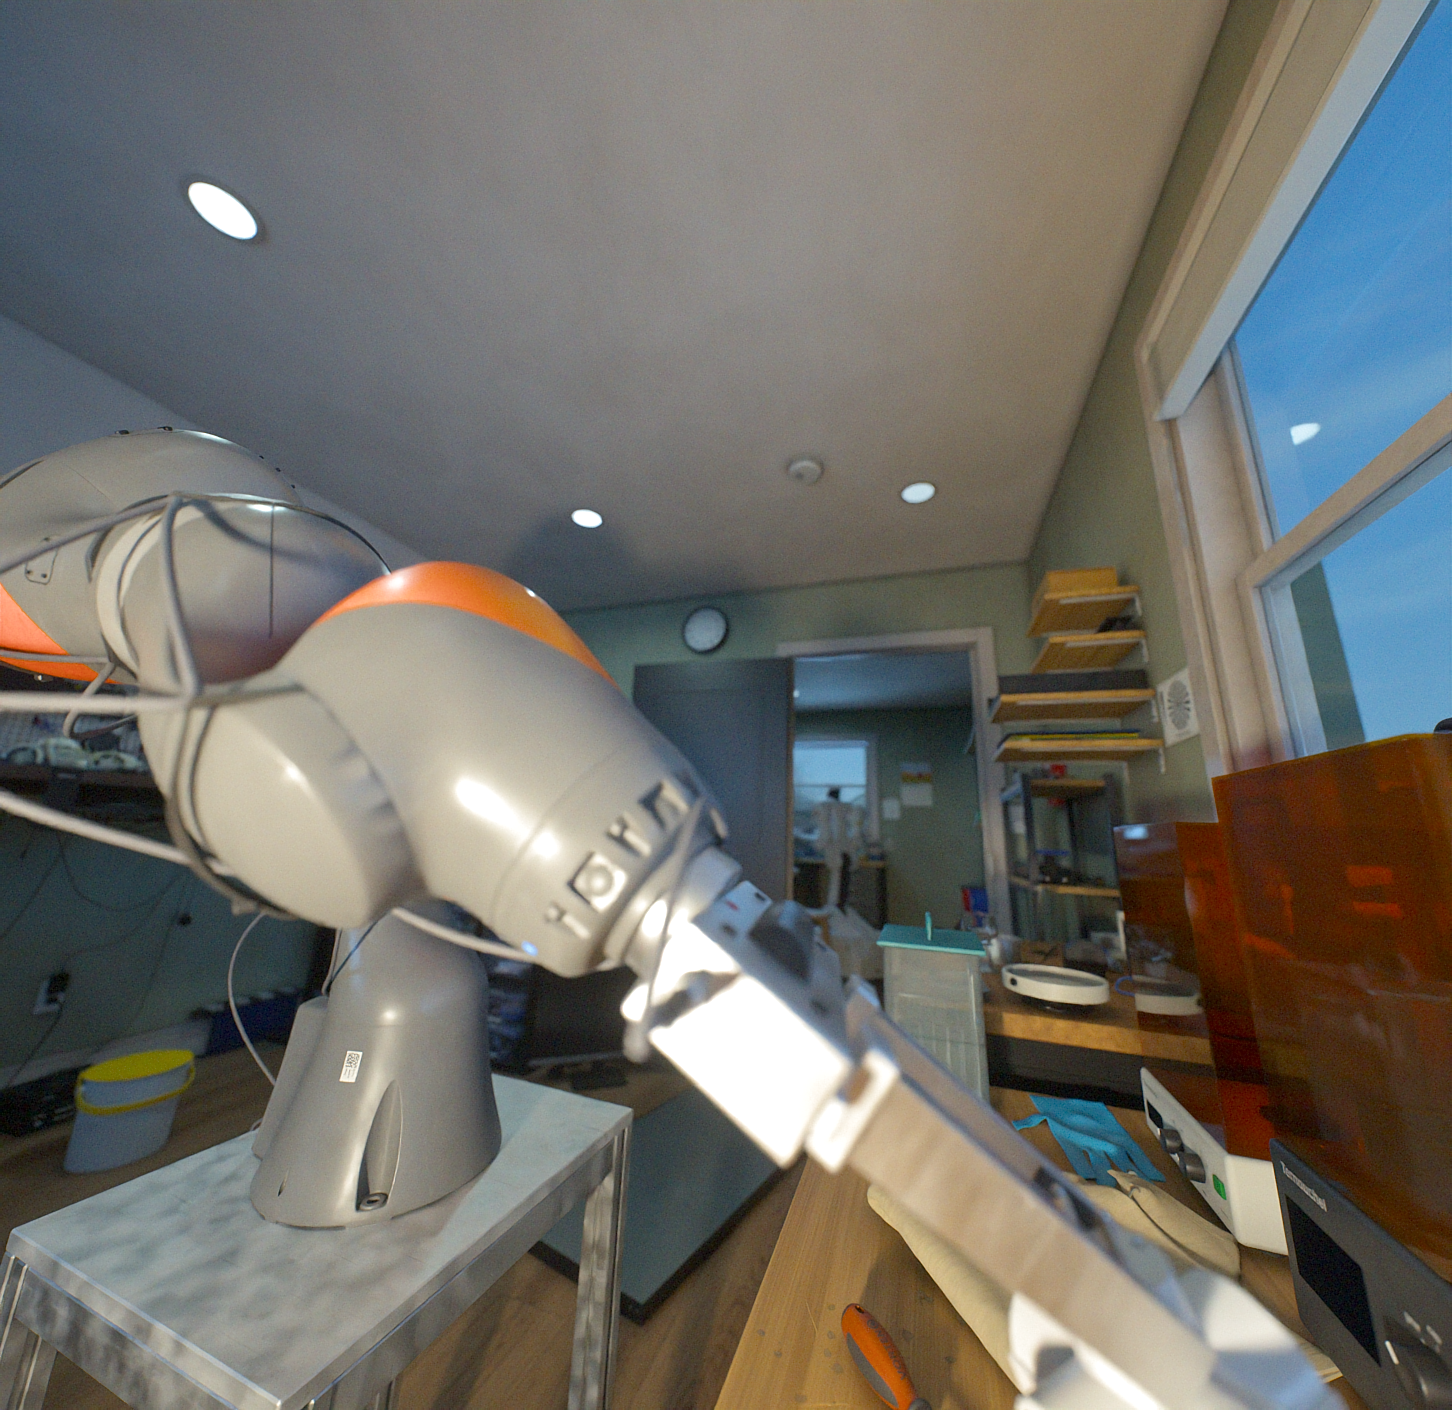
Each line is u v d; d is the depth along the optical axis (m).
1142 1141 0.659
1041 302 1.424
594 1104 0.766
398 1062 0.580
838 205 1.225
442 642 0.208
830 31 0.961
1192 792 1.162
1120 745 1.314
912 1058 0.220
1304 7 0.686
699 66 1.012
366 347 1.643
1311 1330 0.386
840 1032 0.163
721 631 3.142
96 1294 0.440
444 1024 0.613
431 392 1.804
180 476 0.404
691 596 3.275
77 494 0.369
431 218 1.285
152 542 0.284
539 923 0.194
